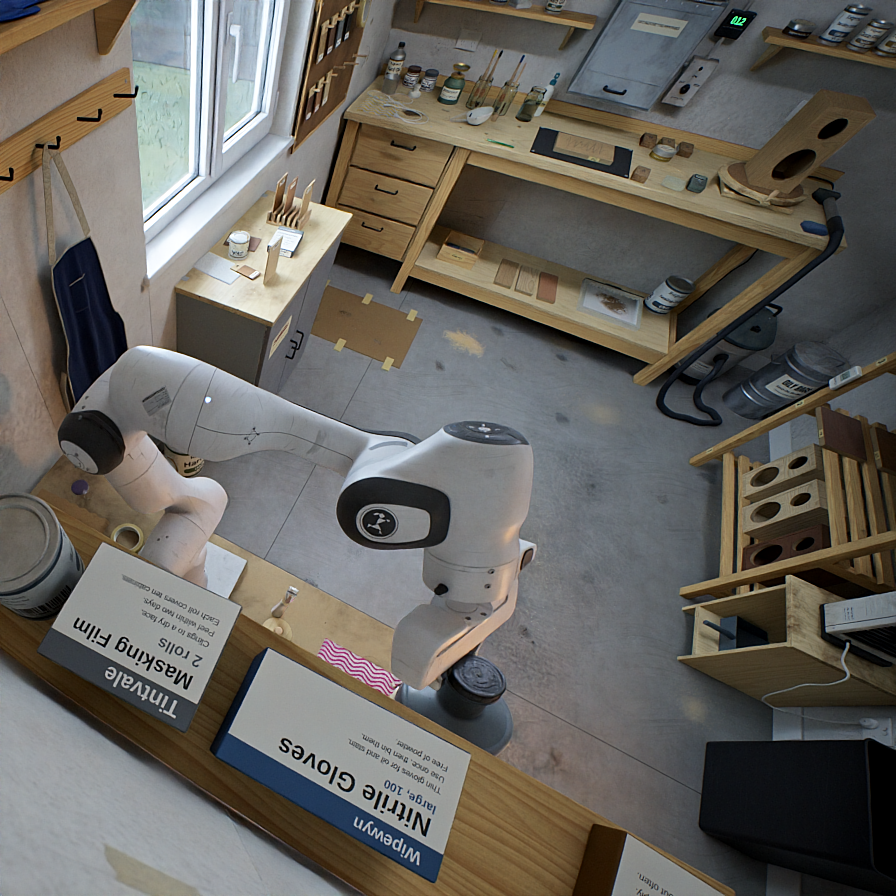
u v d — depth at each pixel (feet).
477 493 1.170
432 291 9.150
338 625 3.670
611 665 5.699
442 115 6.797
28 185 2.691
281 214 5.404
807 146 4.957
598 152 6.046
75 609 1.294
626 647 5.791
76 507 4.252
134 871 0.436
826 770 3.981
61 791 0.539
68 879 0.340
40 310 3.378
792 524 5.490
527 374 8.037
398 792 1.108
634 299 7.808
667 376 7.929
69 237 3.239
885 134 5.180
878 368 4.850
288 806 1.300
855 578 4.499
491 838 1.233
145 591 1.310
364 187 7.836
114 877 0.395
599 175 5.903
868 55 4.622
